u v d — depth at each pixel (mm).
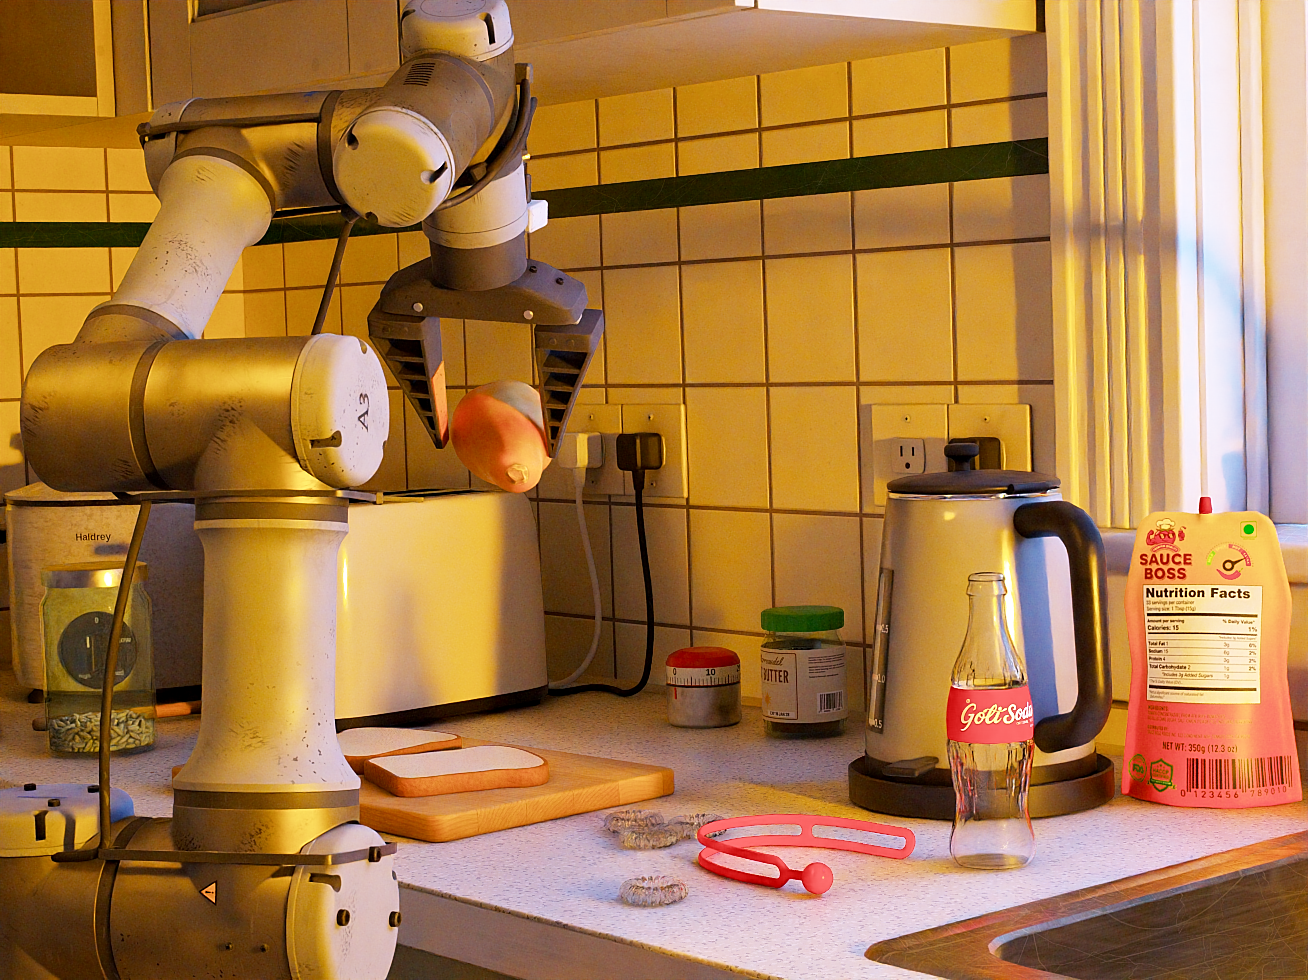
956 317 1948
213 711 1187
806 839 1558
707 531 2188
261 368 1186
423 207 1324
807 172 2061
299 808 1168
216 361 1196
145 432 1199
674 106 2184
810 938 1323
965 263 1937
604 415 2276
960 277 1942
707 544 2189
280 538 1182
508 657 2158
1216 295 1784
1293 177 1782
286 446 1180
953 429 1949
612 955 1343
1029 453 1893
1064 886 1425
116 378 1208
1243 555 1640
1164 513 1664
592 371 2295
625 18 1744
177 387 1195
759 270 2115
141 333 1246
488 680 2142
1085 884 1429
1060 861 1492
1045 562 1644
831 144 2040
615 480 2270
